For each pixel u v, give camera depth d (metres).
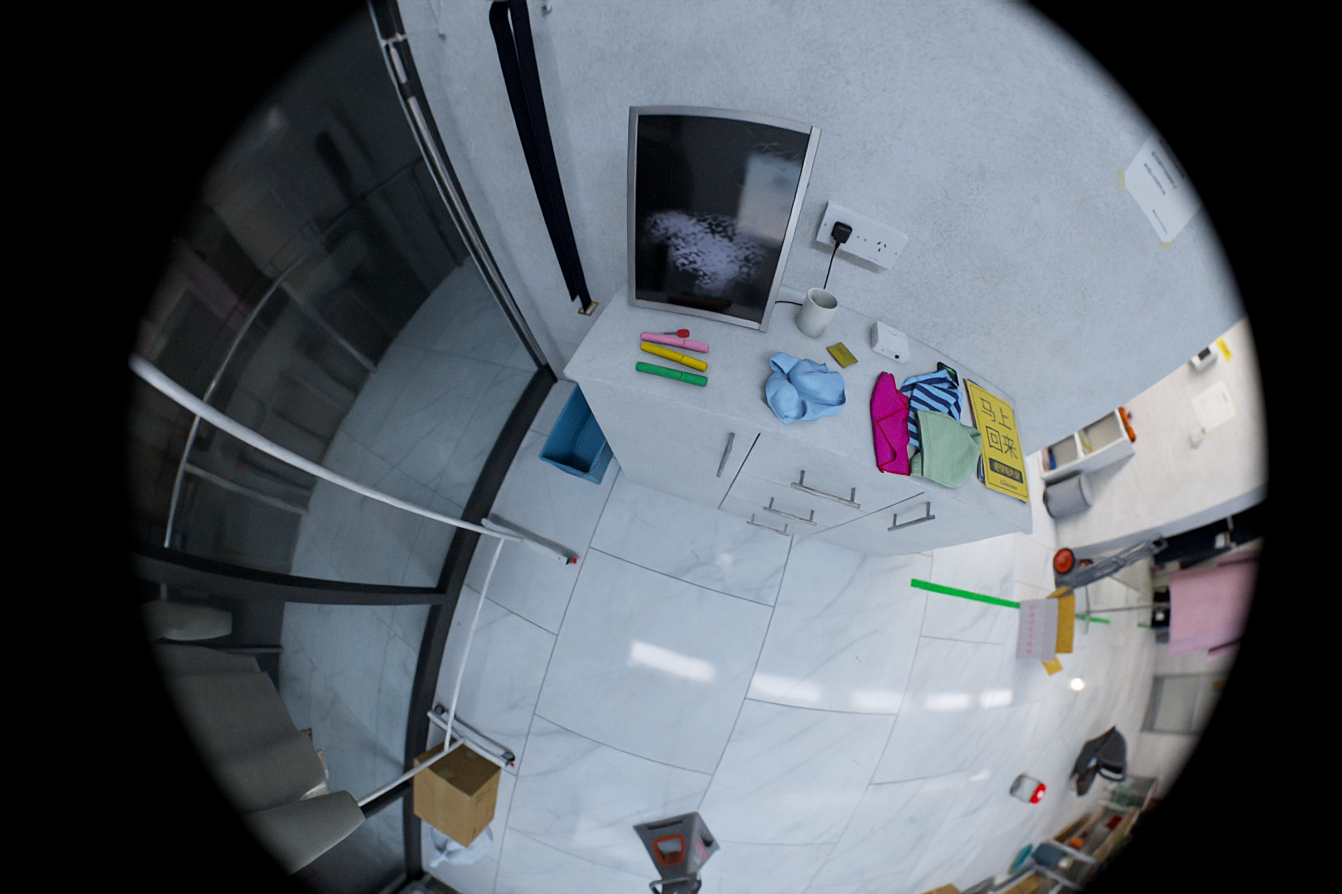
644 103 0.310
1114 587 1.073
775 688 1.025
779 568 1.197
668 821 0.775
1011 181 0.194
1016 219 0.245
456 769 0.649
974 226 0.314
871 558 1.217
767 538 1.238
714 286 0.526
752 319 0.567
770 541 1.234
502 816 0.690
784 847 0.707
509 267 0.794
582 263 0.743
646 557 1.193
